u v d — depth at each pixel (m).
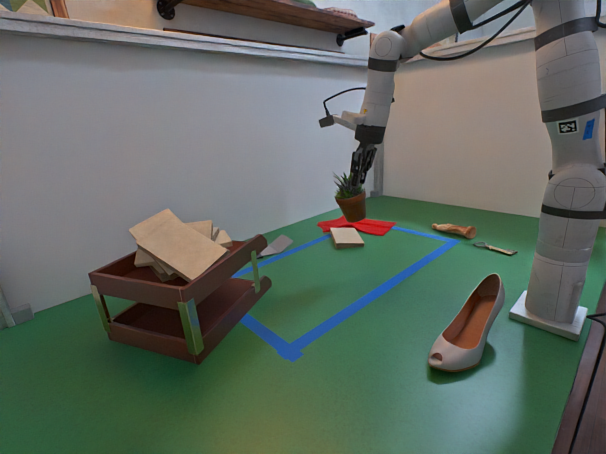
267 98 1.265
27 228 0.837
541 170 1.305
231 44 1.080
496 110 1.364
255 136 1.262
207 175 1.155
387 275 0.957
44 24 0.760
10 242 0.820
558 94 0.580
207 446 0.483
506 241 1.139
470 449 0.453
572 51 0.557
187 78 1.040
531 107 1.273
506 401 0.523
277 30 1.769
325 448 0.468
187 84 1.044
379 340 0.684
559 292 0.657
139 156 0.988
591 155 0.618
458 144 1.516
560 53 0.567
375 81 0.738
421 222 1.394
